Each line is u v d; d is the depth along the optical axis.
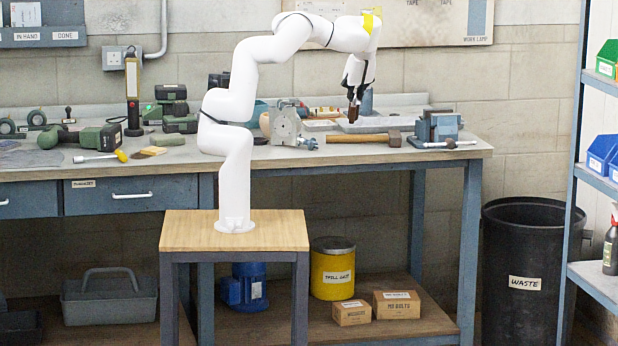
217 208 4.812
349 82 4.105
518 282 4.586
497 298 4.660
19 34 4.409
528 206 4.881
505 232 4.564
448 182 5.016
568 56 4.997
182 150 4.131
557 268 4.566
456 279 5.139
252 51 3.758
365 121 4.507
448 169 5.001
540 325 4.622
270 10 4.658
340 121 4.486
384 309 4.495
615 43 4.063
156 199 4.030
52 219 4.668
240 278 4.538
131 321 4.423
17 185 3.910
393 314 4.504
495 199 4.830
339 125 4.442
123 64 4.535
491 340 4.732
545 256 4.540
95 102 4.591
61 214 3.994
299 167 4.129
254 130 4.420
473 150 4.217
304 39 3.753
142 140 4.255
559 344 4.370
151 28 4.569
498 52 4.920
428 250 5.074
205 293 4.156
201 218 3.887
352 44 3.903
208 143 3.722
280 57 3.698
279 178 4.840
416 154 4.171
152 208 4.035
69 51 4.520
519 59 4.950
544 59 4.975
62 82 4.543
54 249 4.700
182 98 4.475
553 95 5.026
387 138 4.233
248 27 4.655
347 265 4.658
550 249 4.533
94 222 4.710
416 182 4.879
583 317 5.075
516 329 4.642
